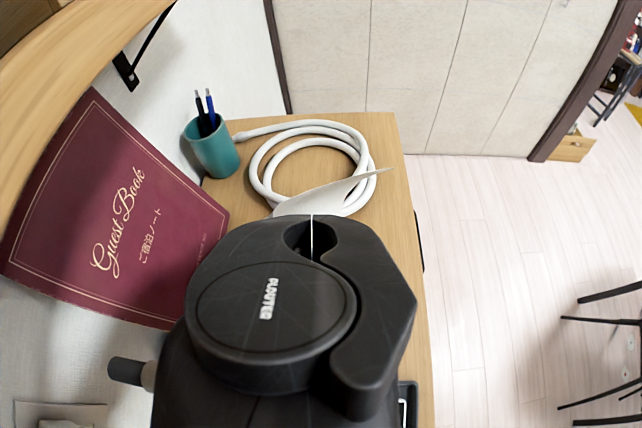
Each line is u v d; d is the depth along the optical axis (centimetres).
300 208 34.6
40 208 14.3
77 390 16.4
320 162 44.6
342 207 37.6
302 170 44.0
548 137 123.3
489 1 71.3
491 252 117.4
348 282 7.5
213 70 48.0
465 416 84.2
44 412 11.3
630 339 85.3
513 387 87.1
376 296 6.5
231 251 8.8
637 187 130.5
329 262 8.2
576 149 131.4
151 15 6.4
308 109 121.4
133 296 22.2
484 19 77.9
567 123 112.2
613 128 161.1
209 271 7.5
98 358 20.3
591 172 138.2
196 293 6.4
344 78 106.5
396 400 5.3
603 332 90.9
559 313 99.5
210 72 46.8
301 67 101.8
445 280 112.7
